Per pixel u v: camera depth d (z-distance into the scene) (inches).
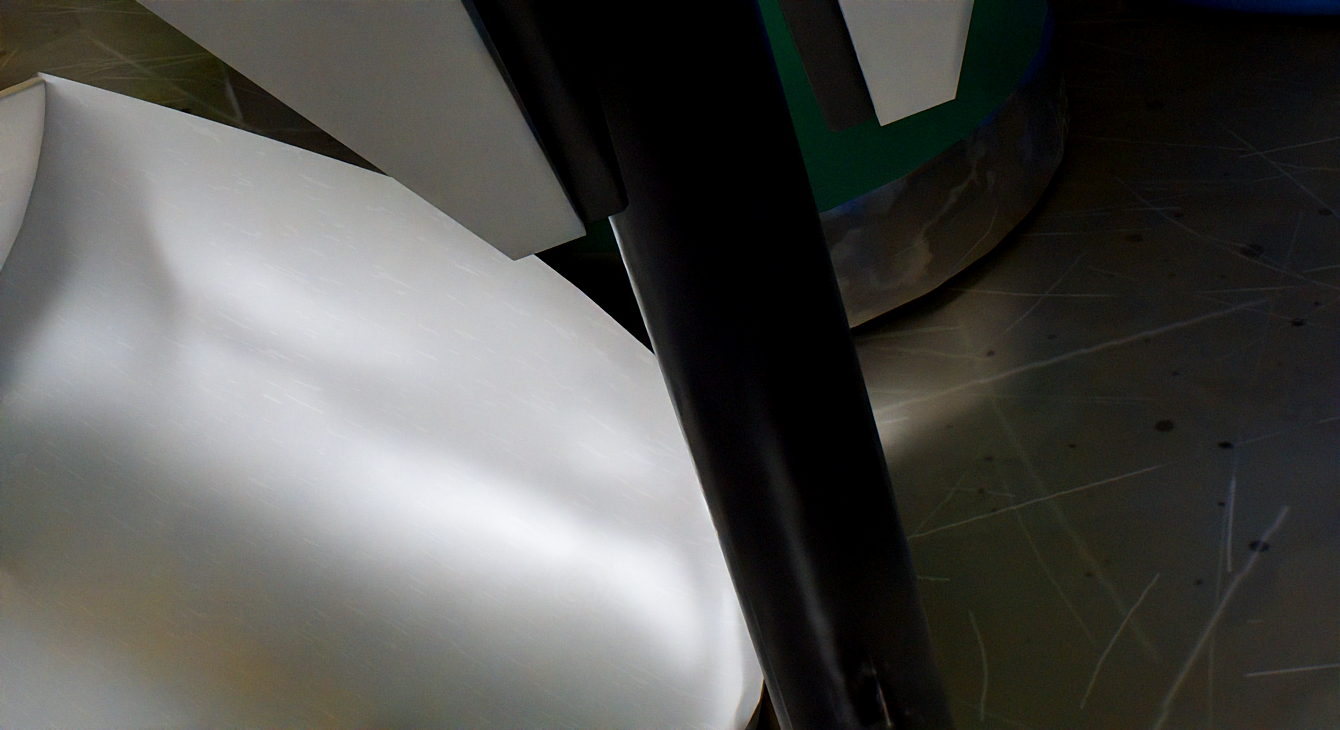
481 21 3.11
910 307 8.59
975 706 6.63
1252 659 6.42
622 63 3.65
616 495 7.59
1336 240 8.09
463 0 3.01
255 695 7.51
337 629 7.68
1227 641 6.52
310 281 8.93
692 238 3.81
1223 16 9.74
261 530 8.26
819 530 4.13
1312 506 6.91
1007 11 8.55
